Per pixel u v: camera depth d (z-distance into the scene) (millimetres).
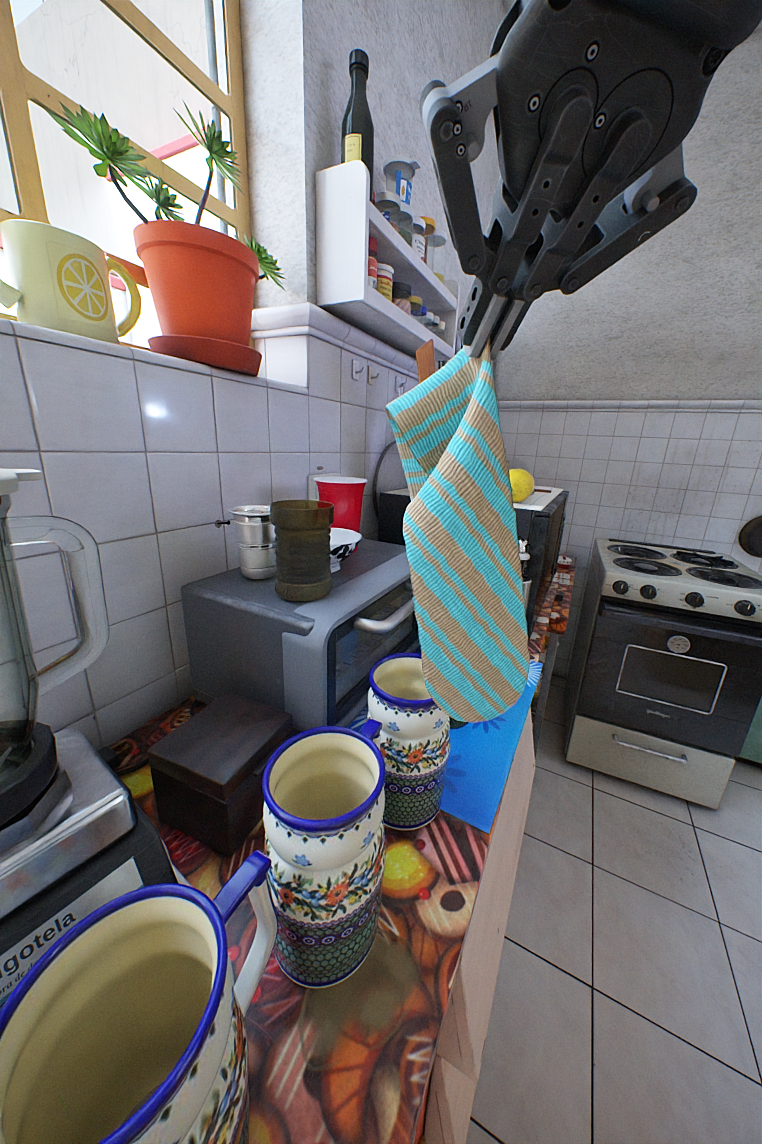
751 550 1622
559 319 1775
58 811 282
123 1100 225
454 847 392
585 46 125
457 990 362
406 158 776
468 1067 382
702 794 1357
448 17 986
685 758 1331
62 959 179
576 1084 770
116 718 519
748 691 1218
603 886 1125
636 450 1754
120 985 208
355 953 285
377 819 271
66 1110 194
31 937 246
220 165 560
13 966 237
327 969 277
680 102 140
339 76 690
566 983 916
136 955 207
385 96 814
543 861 1186
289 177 671
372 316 781
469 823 417
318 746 318
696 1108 749
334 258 696
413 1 845
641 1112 741
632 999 894
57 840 267
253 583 536
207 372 551
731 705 1247
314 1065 251
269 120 663
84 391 425
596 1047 819
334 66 675
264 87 653
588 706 1437
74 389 417
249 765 376
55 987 175
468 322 210
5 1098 153
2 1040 153
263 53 640
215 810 360
